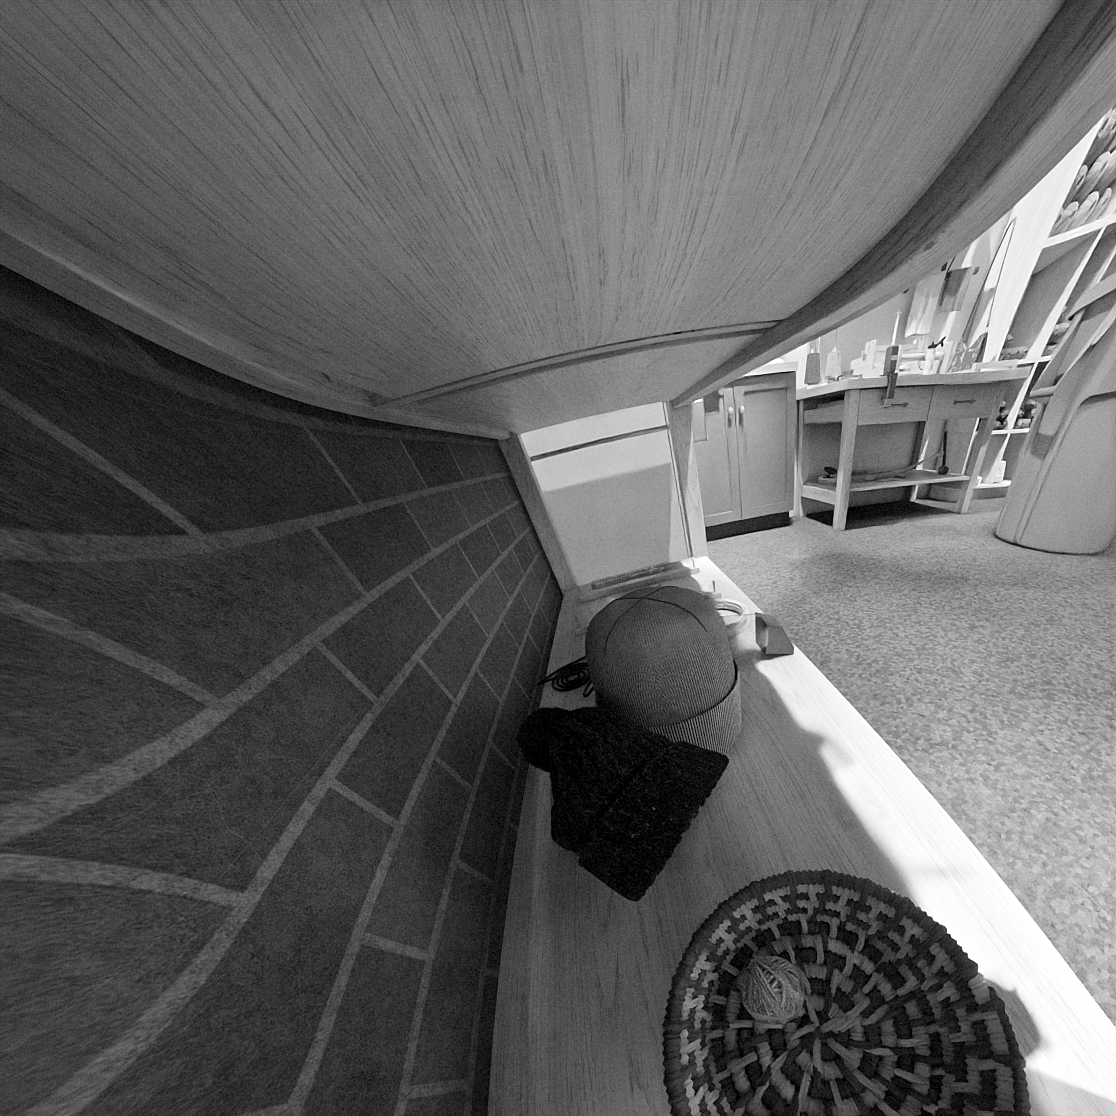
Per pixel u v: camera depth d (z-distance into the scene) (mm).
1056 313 1531
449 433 537
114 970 116
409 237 126
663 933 331
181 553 162
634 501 1185
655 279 185
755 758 470
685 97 105
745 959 291
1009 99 134
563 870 395
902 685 877
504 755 504
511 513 810
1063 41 123
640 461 1093
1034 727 717
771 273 202
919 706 814
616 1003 294
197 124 102
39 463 138
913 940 248
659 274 181
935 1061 222
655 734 365
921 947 244
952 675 879
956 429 1984
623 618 349
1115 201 1356
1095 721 702
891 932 265
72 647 127
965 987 211
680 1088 189
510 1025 290
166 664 147
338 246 126
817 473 2167
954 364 1594
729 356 423
